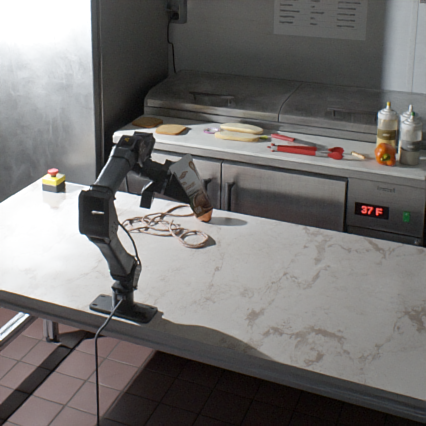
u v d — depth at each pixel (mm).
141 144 2033
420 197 2597
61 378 2950
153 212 2742
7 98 3178
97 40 3001
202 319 2060
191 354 1994
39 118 3132
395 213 2647
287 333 1993
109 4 3041
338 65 3389
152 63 3485
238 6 3523
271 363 1884
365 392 1802
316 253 2428
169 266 2349
